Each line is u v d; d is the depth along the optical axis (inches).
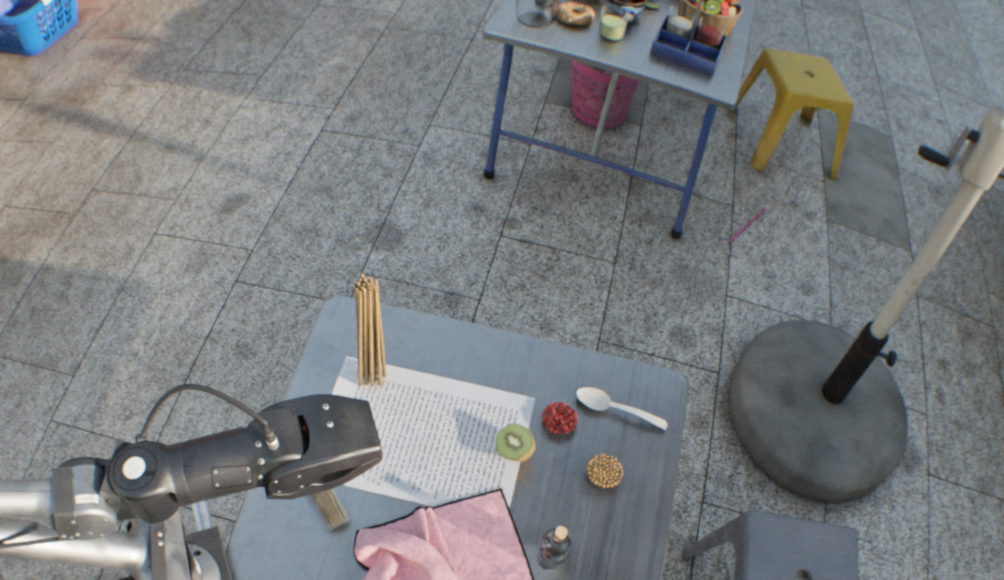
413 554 42.64
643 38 66.31
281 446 31.47
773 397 68.68
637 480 46.64
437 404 48.36
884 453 66.73
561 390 49.07
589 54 64.50
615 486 46.43
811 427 67.42
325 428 32.17
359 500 45.62
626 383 49.45
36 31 93.90
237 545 44.23
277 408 32.52
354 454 32.01
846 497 67.61
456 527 44.96
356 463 32.65
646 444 47.67
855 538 54.80
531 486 46.28
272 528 44.73
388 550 43.73
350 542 44.53
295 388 48.63
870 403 68.79
